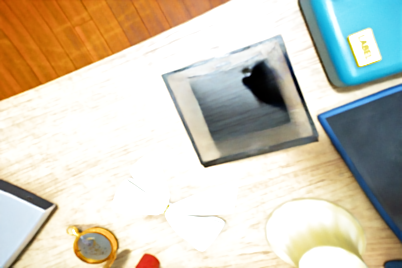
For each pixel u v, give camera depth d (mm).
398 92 210
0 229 276
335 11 183
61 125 267
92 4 990
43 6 1018
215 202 255
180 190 261
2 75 1092
